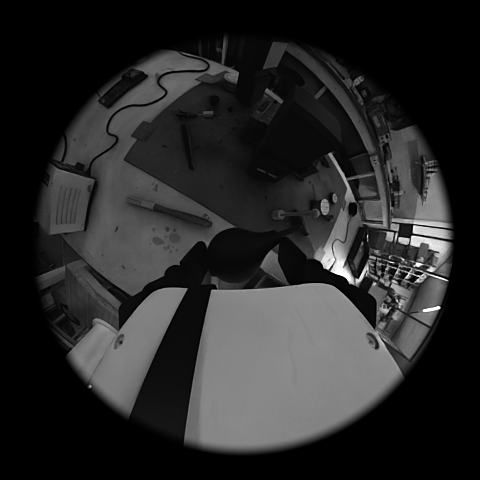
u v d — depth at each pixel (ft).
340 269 1.161
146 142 0.346
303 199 0.713
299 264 0.213
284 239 0.299
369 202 4.214
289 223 0.681
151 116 0.287
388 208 2.161
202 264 0.296
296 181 0.663
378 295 1.710
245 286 0.747
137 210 0.455
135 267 0.521
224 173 0.541
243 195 0.602
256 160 0.388
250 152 0.539
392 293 2.910
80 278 0.277
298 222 0.666
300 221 0.655
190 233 0.583
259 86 0.245
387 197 1.926
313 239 0.833
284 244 0.285
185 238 0.582
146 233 0.505
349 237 1.057
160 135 0.361
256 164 0.418
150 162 0.399
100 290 0.403
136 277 0.535
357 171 3.413
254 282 0.693
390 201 2.002
